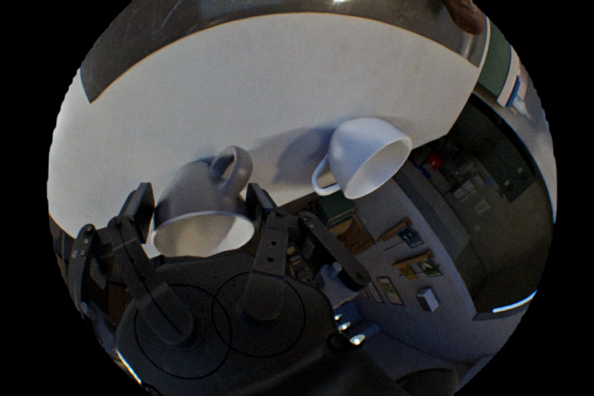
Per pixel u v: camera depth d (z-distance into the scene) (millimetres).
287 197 251
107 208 96
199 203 81
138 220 54
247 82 96
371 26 84
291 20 69
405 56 118
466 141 1457
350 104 153
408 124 233
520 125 222
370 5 65
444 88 186
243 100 106
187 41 54
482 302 1133
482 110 1122
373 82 138
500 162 1027
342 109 155
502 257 1252
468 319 620
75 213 60
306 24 75
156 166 107
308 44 88
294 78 108
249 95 105
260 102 114
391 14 73
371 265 2313
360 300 3555
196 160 126
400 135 120
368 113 175
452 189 2267
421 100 192
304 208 2351
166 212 73
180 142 105
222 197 93
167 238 102
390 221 1534
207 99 92
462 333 639
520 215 918
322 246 80
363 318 3894
